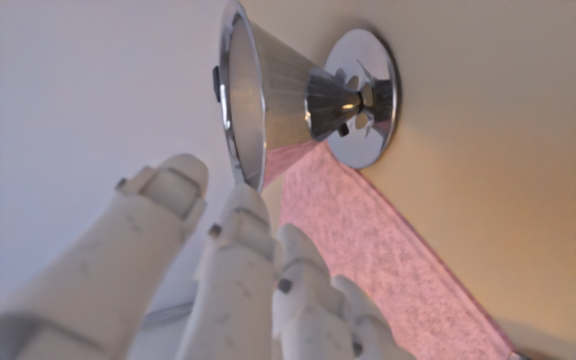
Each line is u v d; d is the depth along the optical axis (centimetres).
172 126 63.5
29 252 68.1
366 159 22.2
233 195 8.9
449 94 15.8
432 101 16.9
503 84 13.2
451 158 16.2
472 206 15.5
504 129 13.5
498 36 13.1
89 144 59.6
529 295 13.4
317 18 27.3
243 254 5.9
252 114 25.1
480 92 14.2
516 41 12.5
